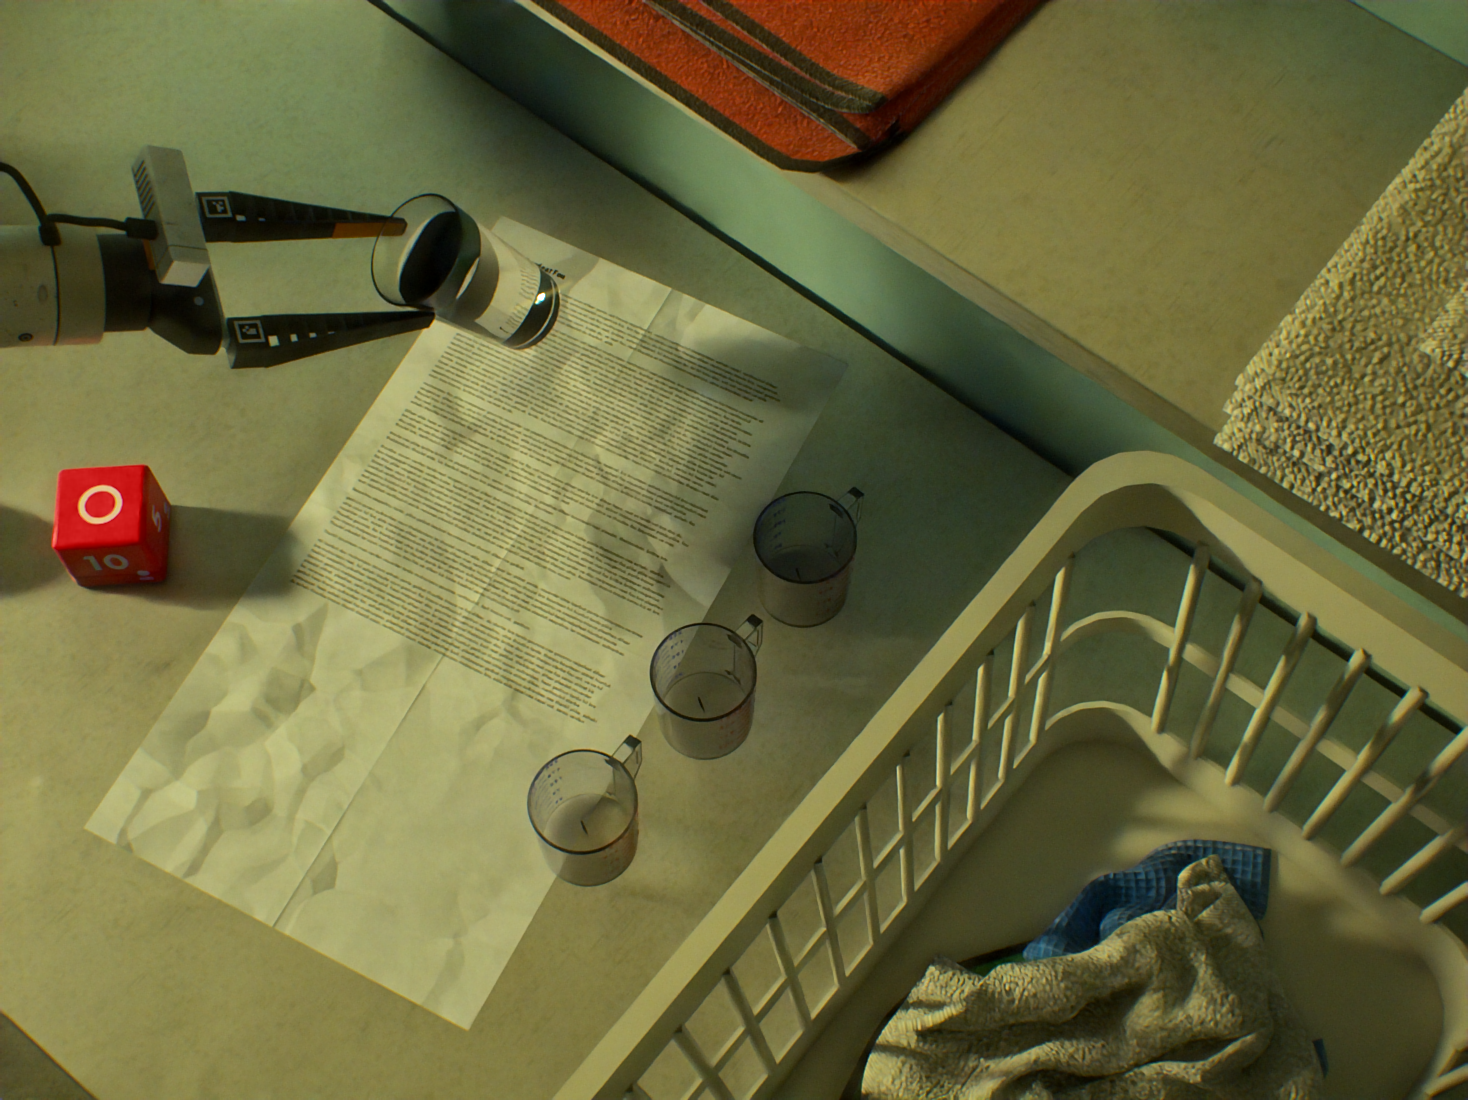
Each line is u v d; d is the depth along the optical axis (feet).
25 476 5.015
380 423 5.066
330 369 5.137
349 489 4.987
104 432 5.066
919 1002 4.301
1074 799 4.604
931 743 4.681
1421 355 2.826
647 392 5.094
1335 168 3.200
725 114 3.232
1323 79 3.275
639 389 5.099
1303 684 4.732
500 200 5.355
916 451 5.012
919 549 4.896
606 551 4.904
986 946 4.461
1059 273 3.123
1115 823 4.579
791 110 3.234
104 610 4.855
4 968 4.484
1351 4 3.340
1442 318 2.830
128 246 4.322
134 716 4.737
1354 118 3.241
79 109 5.501
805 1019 4.196
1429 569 2.841
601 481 4.987
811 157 3.193
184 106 5.501
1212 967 4.198
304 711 4.735
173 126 5.472
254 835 4.606
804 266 5.192
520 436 5.045
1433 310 2.858
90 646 4.815
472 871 4.562
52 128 5.474
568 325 5.183
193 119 5.482
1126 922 4.326
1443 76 3.274
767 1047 4.095
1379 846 4.562
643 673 4.765
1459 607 2.914
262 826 4.615
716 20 3.266
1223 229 3.153
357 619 4.835
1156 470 3.939
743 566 4.883
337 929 4.509
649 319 5.188
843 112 3.197
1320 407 2.793
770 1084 4.264
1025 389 4.911
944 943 4.465
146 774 4.673
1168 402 3.026
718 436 5.037
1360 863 4.545
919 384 5.095
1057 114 3.253
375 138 5.447
